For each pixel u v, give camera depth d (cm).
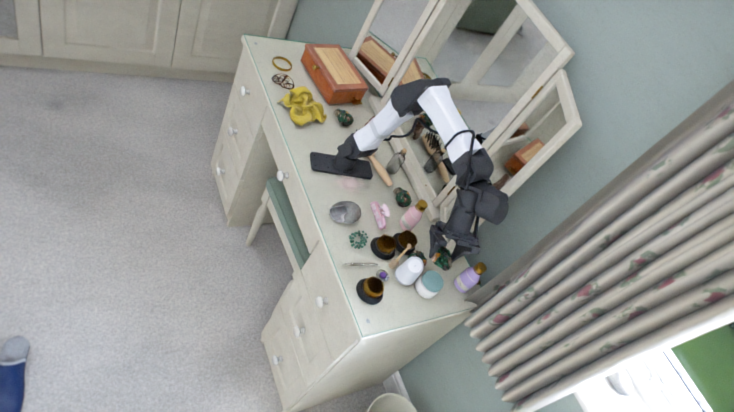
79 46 208.8
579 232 105.3
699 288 87.8
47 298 162.6
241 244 207.1
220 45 235.8
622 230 99.0
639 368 128.0
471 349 155.9
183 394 163.7
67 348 156.7
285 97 154.2
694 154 87.3
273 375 172.9
